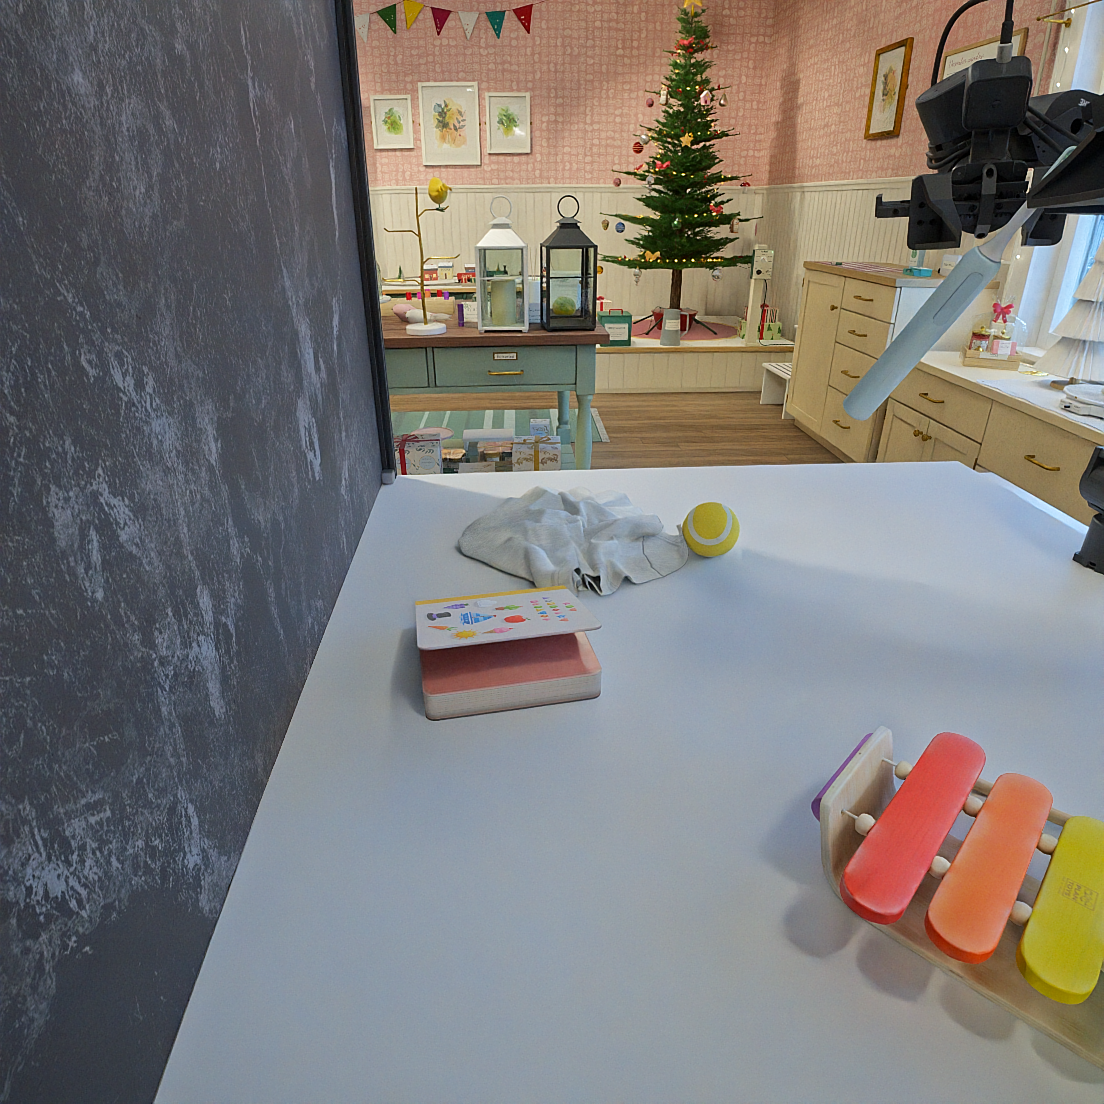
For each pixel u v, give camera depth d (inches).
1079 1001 12.04
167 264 14.81
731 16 189.95
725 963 15.10
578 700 23.41
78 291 11.48
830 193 163.46
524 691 22.76
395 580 31.02
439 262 215.97
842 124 155.47
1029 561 32.38
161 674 14.09
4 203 9.57
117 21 12.53
